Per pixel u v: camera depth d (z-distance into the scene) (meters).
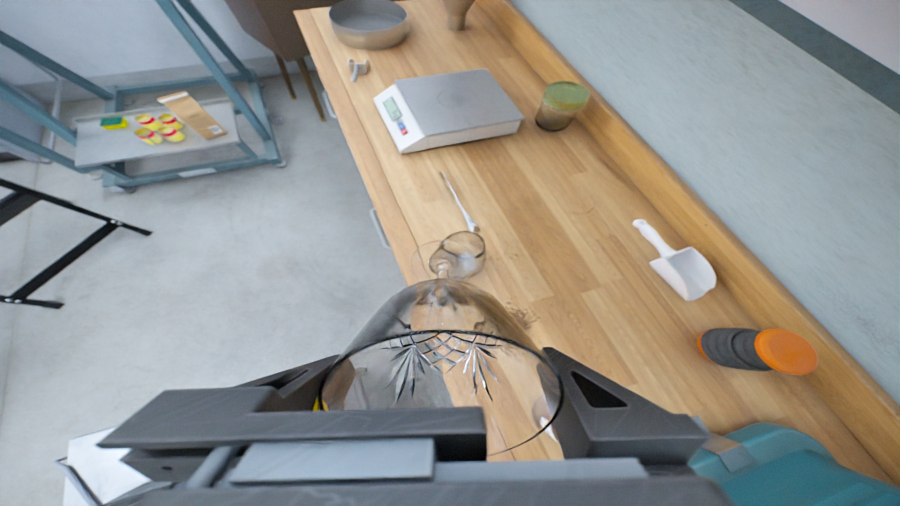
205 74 1.617
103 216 1.112
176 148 1.143
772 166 0.388
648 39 0.467
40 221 1.254
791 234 0.398
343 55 0.707
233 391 0.073
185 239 1.252
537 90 0.688
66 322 1.087
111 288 1.148
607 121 0.578
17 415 0.958
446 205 0.536
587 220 0.538
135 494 0.358
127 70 1.496
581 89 0.558
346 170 1.453
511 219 0.531
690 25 0.409
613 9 0.500
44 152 1.168
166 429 0.063
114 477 0.409
